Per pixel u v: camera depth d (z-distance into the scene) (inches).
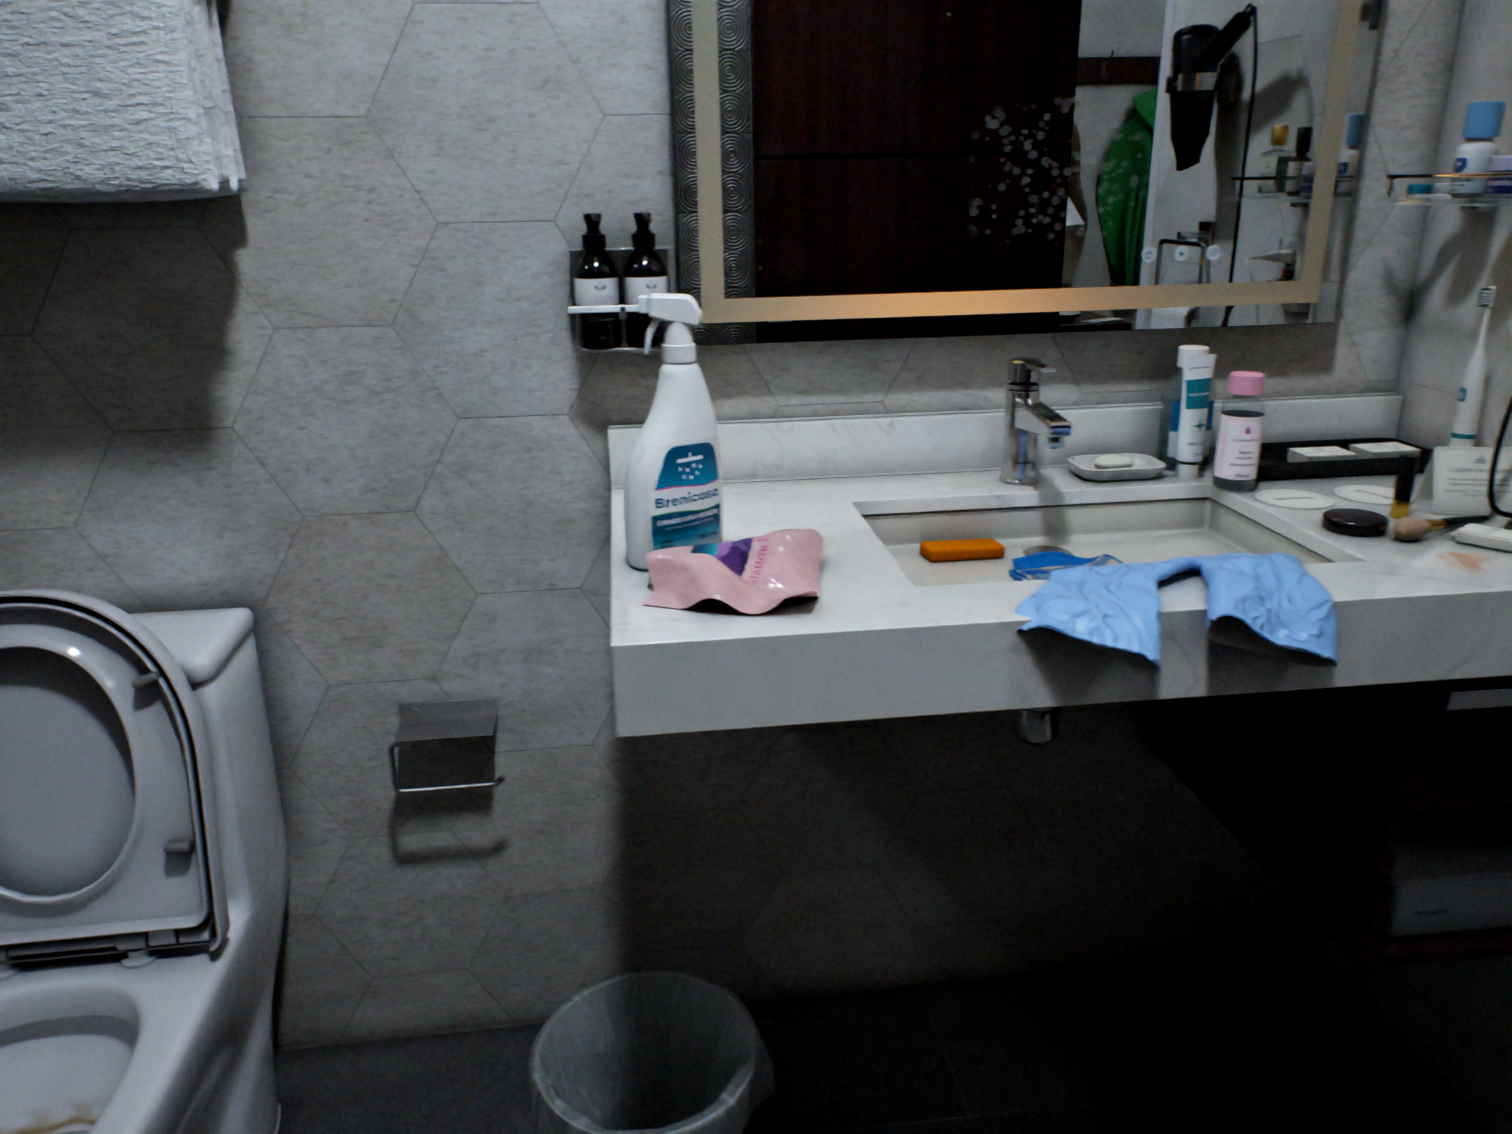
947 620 41.36
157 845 53.05
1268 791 57.07
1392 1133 61.11
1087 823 71.75
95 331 55.50
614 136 55.53
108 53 45.51
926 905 72.25
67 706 52.44
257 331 56.39
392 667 62.82
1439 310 61.20
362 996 69.30
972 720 68.37
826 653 40.82
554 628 63.25
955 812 70.30
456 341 57.68
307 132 53.85
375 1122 64.16
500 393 58.78
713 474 47.53
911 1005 72.31
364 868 66.55
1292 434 64.09
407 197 55.27
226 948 55.11
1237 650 42.85
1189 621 42.21
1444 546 48.50
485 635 62.89
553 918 69.19
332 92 53.44
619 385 59.40
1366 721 49.12
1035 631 41.56
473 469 59.87
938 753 68.82
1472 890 50.91
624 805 67.32
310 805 64.86
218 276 55.37
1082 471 59.65
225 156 49.43
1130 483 59.31
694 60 53.23
